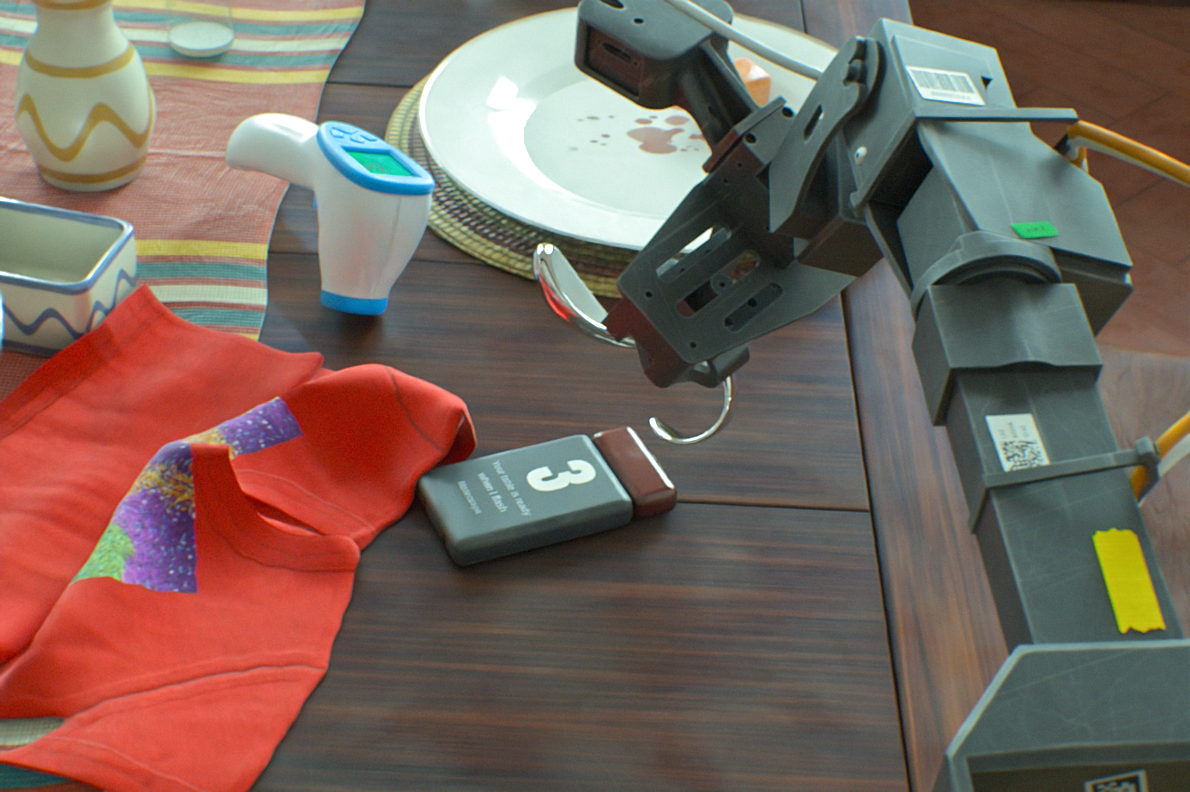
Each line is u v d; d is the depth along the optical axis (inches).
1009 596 21.17
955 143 24.92
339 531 33.77
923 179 25.72
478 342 38.42
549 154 43.24
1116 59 112.60
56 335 36.74
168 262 39.93
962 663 32.19
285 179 39.94
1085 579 21.01
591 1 29.64
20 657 31.02
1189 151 104.81
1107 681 19.87
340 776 29.65
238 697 30.67
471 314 39.14
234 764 29.59
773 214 28.05
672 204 41.89
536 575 33.32
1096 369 23.05
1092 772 19.44
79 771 29.08
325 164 37.92
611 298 39.82
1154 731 19.51
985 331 23.22
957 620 32.97
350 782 29.57
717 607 32.93
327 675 31.26
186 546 32.85
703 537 34.29
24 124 40.86
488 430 36.31
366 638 31.95
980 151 25.01
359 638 31.94
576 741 30.44
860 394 37.76
